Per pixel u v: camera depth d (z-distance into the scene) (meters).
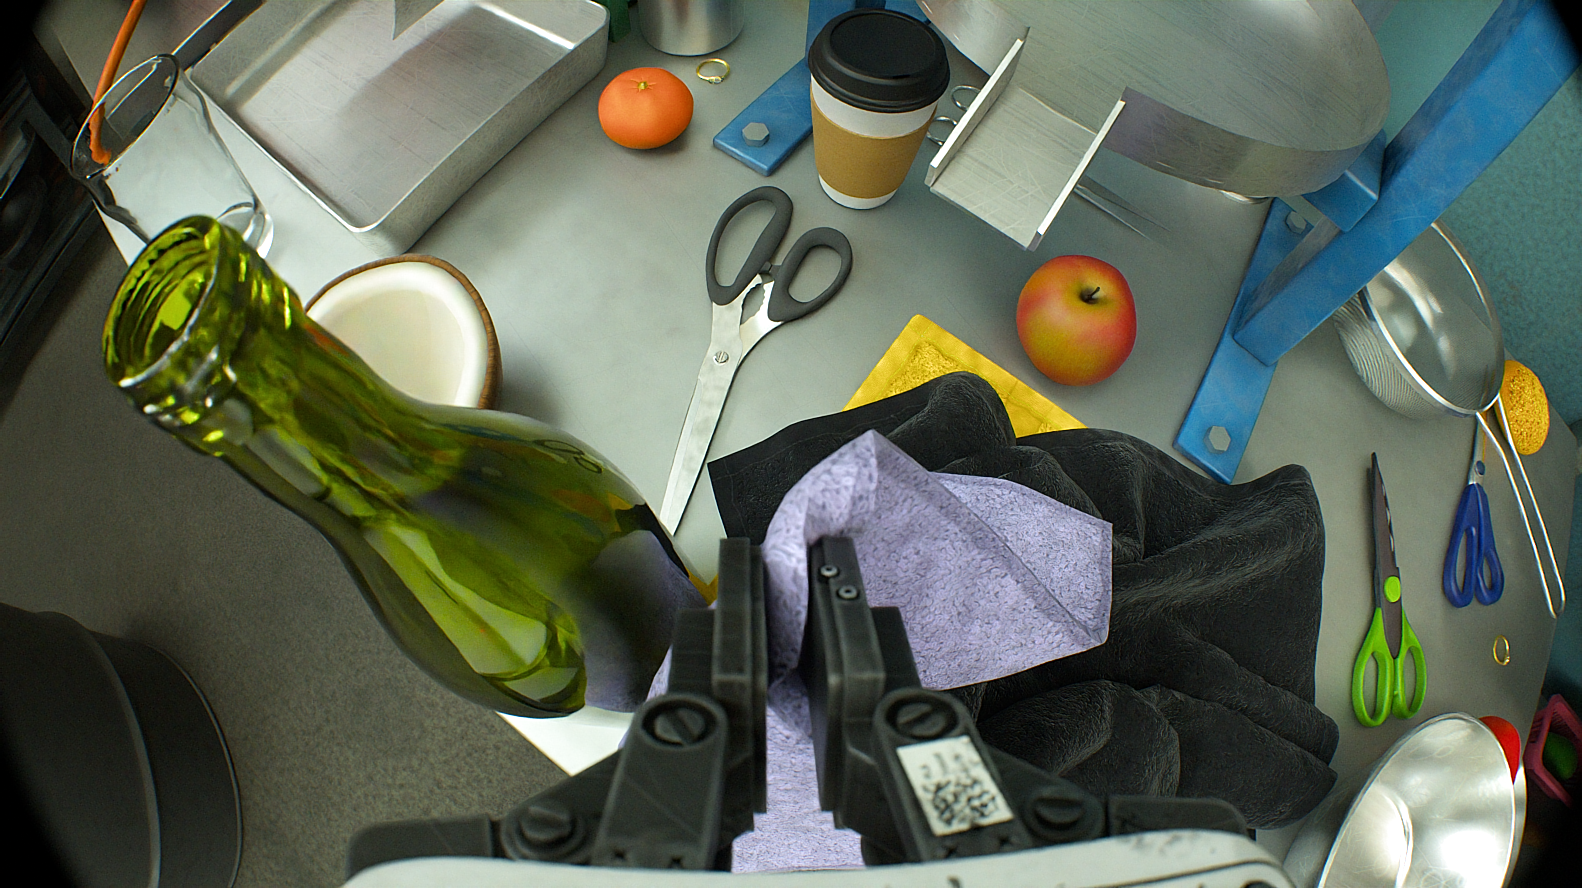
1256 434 0.387
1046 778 0.089
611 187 0.419
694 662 0.112
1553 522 0.378
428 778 0.843
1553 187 0.386
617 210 0.414
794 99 0.438
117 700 0.620
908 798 0.081
